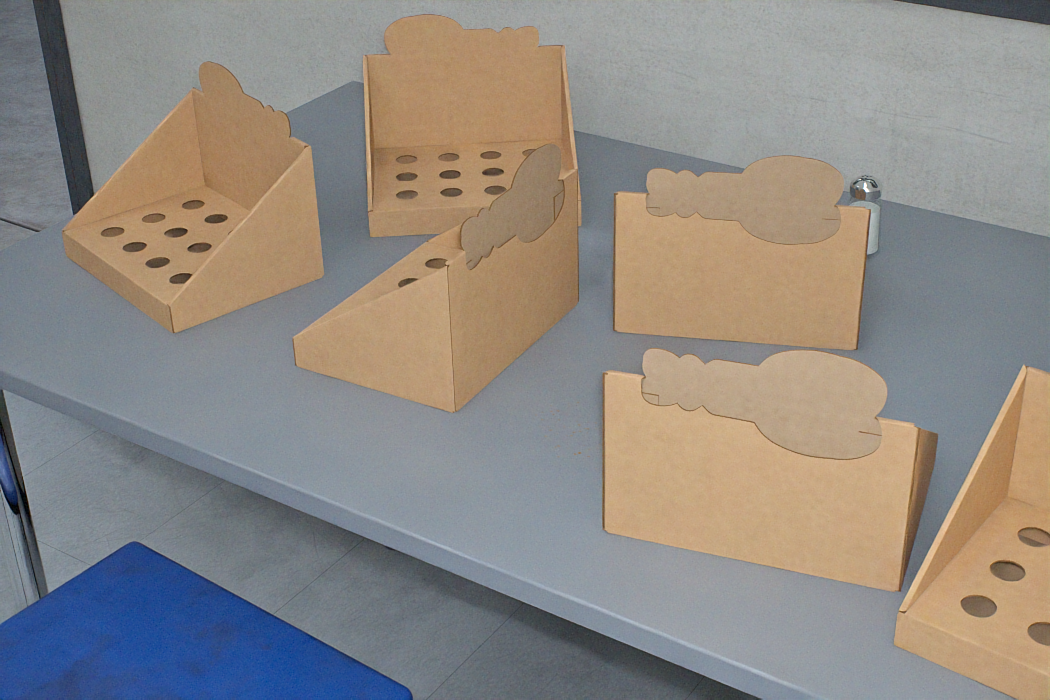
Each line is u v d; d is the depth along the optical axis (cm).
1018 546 116.1
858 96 176.6
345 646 224.0
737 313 148.8
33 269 167.5
